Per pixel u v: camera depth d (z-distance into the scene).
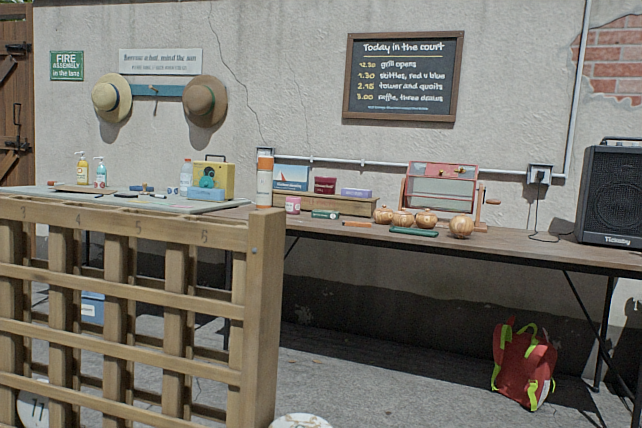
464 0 2.422
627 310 2.319
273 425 0.602
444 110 2.492
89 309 2.555
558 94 2.325
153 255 3.200
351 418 1.886
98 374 2.108
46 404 0.723
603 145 1.910
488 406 2.052
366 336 2.764
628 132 2.247
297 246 2.852
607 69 2.250
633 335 2.321
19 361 0.747
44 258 3.518
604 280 2.338
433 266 2.600
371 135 2.642
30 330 0.693
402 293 2.670
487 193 2.474
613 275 1.686
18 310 0.735
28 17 3.348
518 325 2.487
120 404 0.655
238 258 0.578
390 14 2.547
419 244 1.849
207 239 0.582
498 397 2.136
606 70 2.251
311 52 2.708
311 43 2.703
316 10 2.676
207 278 3.079
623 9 2.208
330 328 2.833
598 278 2.346
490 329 2.534
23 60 3.416
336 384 2.151
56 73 3.308
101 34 3.163
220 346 2.486
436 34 2.460
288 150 2.811
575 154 2.326
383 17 2.560
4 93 3.505
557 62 2.314
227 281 2.227
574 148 2.325
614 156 1.899
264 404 0.601
